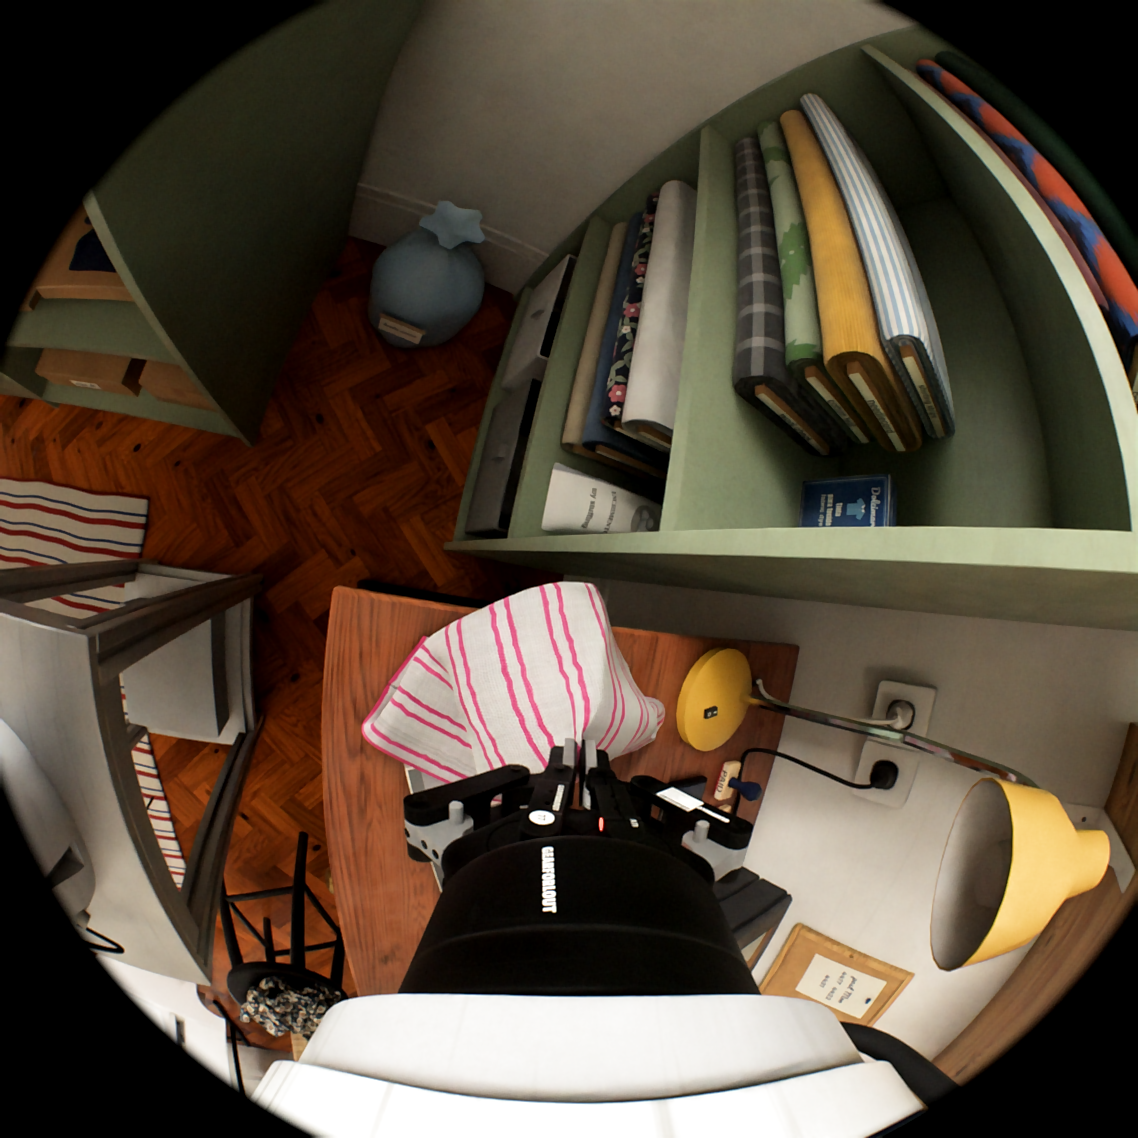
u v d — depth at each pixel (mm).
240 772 458
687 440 346
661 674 395
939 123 115
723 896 370
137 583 444
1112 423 74
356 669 237
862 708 482
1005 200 98
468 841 101
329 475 810
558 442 667
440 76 306
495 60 287
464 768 268
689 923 53
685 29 204
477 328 990
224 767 446
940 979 205
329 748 223
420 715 249
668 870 70
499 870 67
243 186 186
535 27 217
